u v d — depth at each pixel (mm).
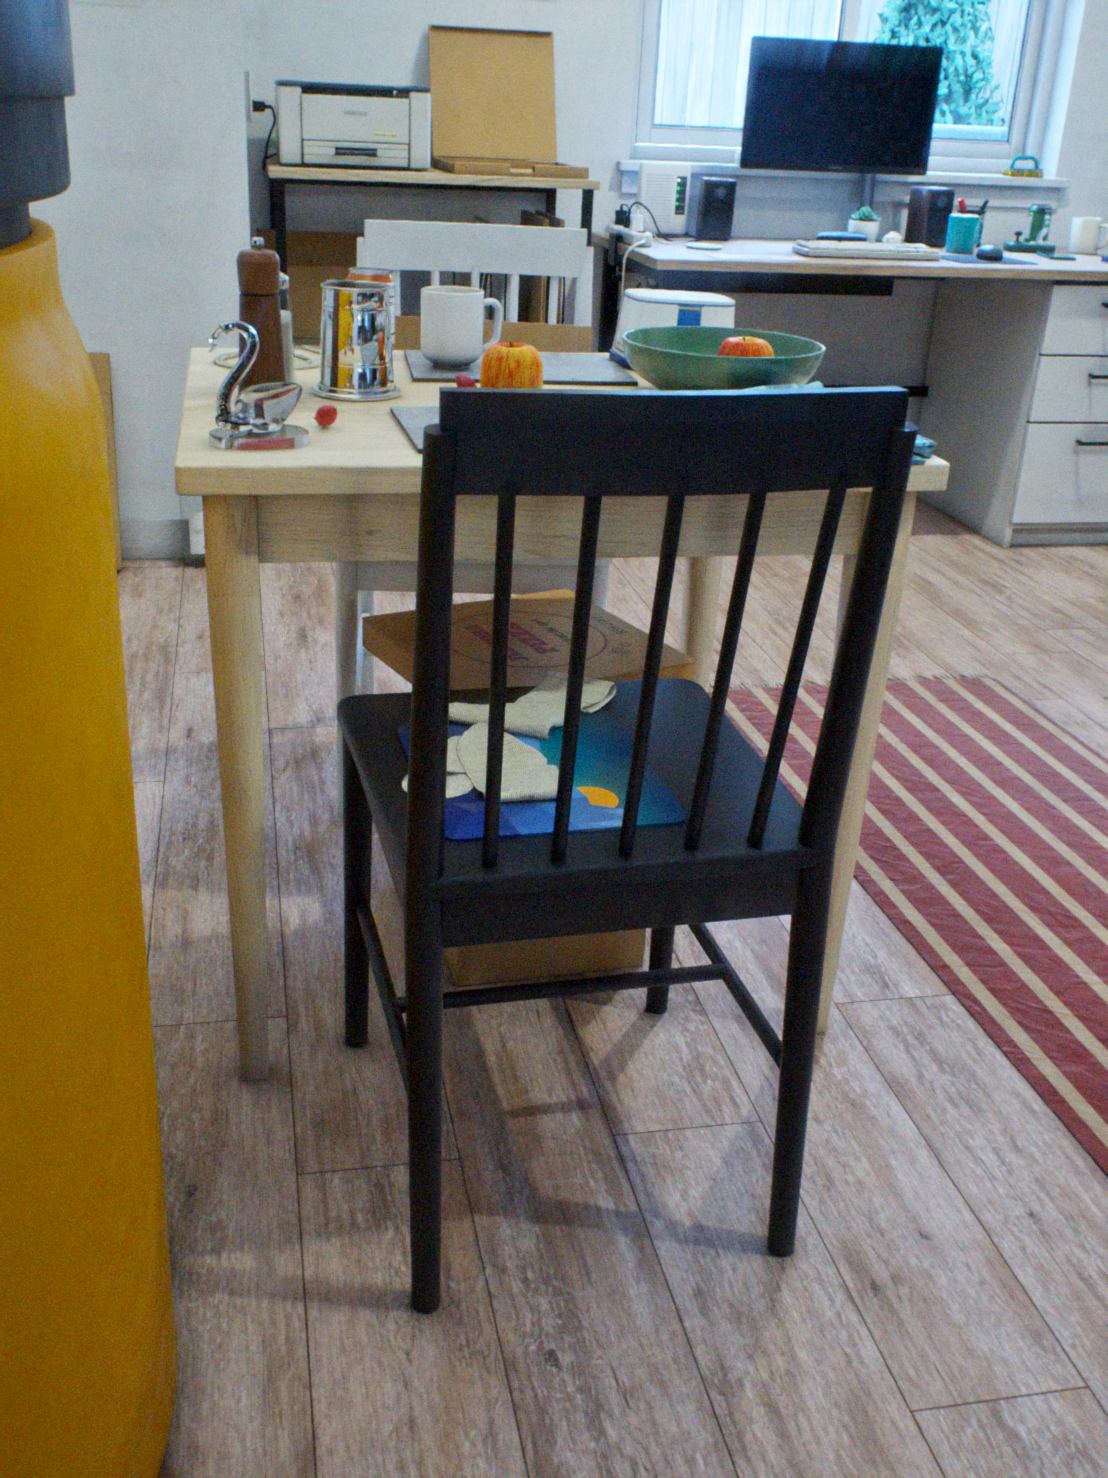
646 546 1556
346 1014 1775
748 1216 1547
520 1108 1696
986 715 2870
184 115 3217
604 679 1841
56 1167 959
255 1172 1576
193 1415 1285
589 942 1948
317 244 3911
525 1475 1244
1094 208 4382
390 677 2929
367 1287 1432
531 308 3869
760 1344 1388
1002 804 2499
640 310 1974
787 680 1250
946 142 4357
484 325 2205
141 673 2889
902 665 3126
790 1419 1309
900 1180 1611
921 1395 1341
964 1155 1654
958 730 2793
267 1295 1416
